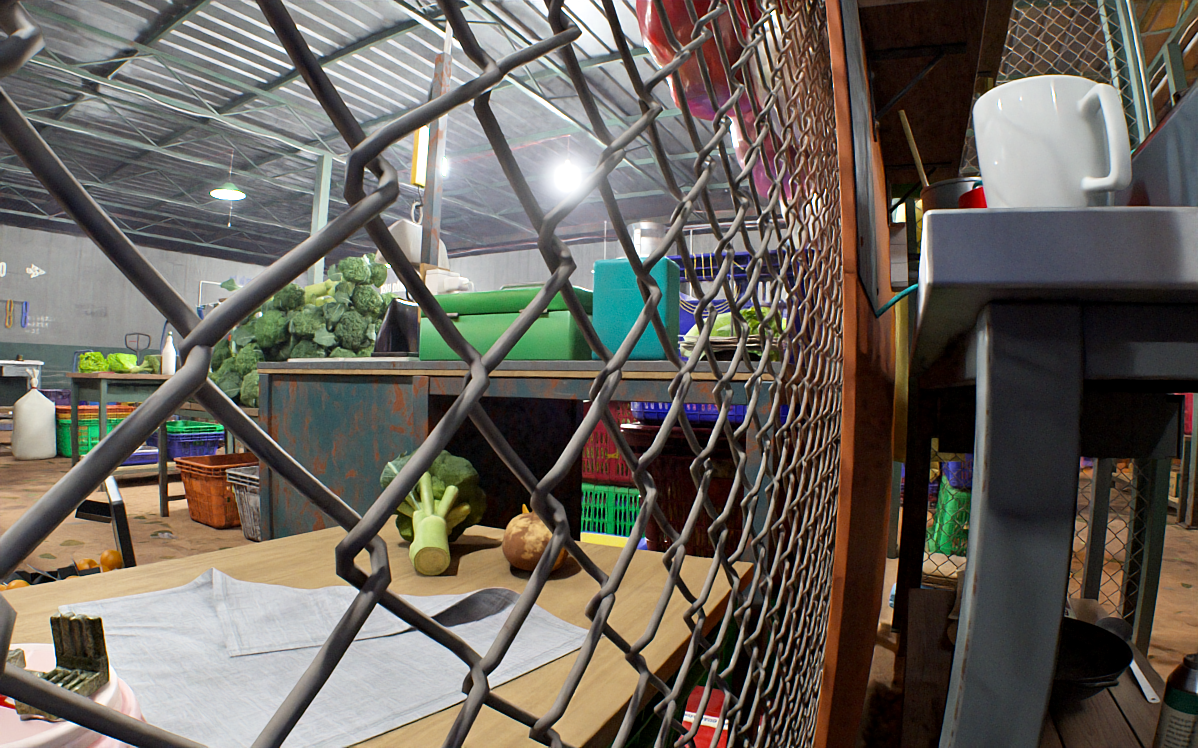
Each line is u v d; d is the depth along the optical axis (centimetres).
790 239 43.4
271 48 411.7
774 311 34.1
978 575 22.5
